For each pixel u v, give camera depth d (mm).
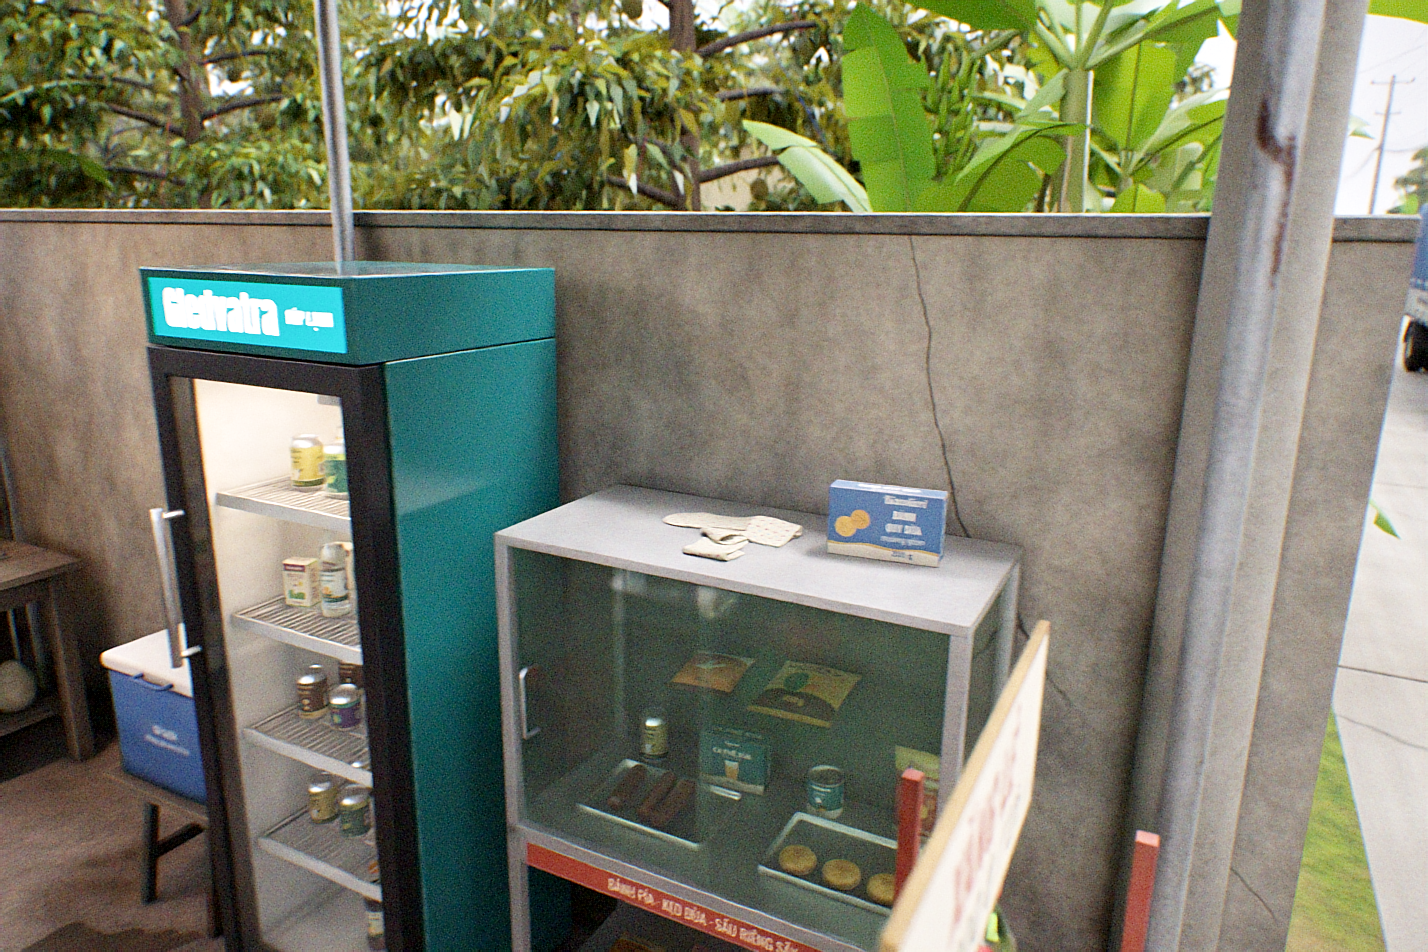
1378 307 1474
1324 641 1606
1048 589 1802
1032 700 1073
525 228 2175
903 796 1242
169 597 1935
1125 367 1659
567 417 2240
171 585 1935
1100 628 1773
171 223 2742
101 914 2564
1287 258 1383
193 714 2369
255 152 9013
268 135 12029
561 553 1745
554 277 2174
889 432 1882
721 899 1743
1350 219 1458
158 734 2463
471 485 1919
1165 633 1593
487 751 2072
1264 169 1017
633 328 2105
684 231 1993
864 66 4014
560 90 5147
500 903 2185
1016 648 1855
